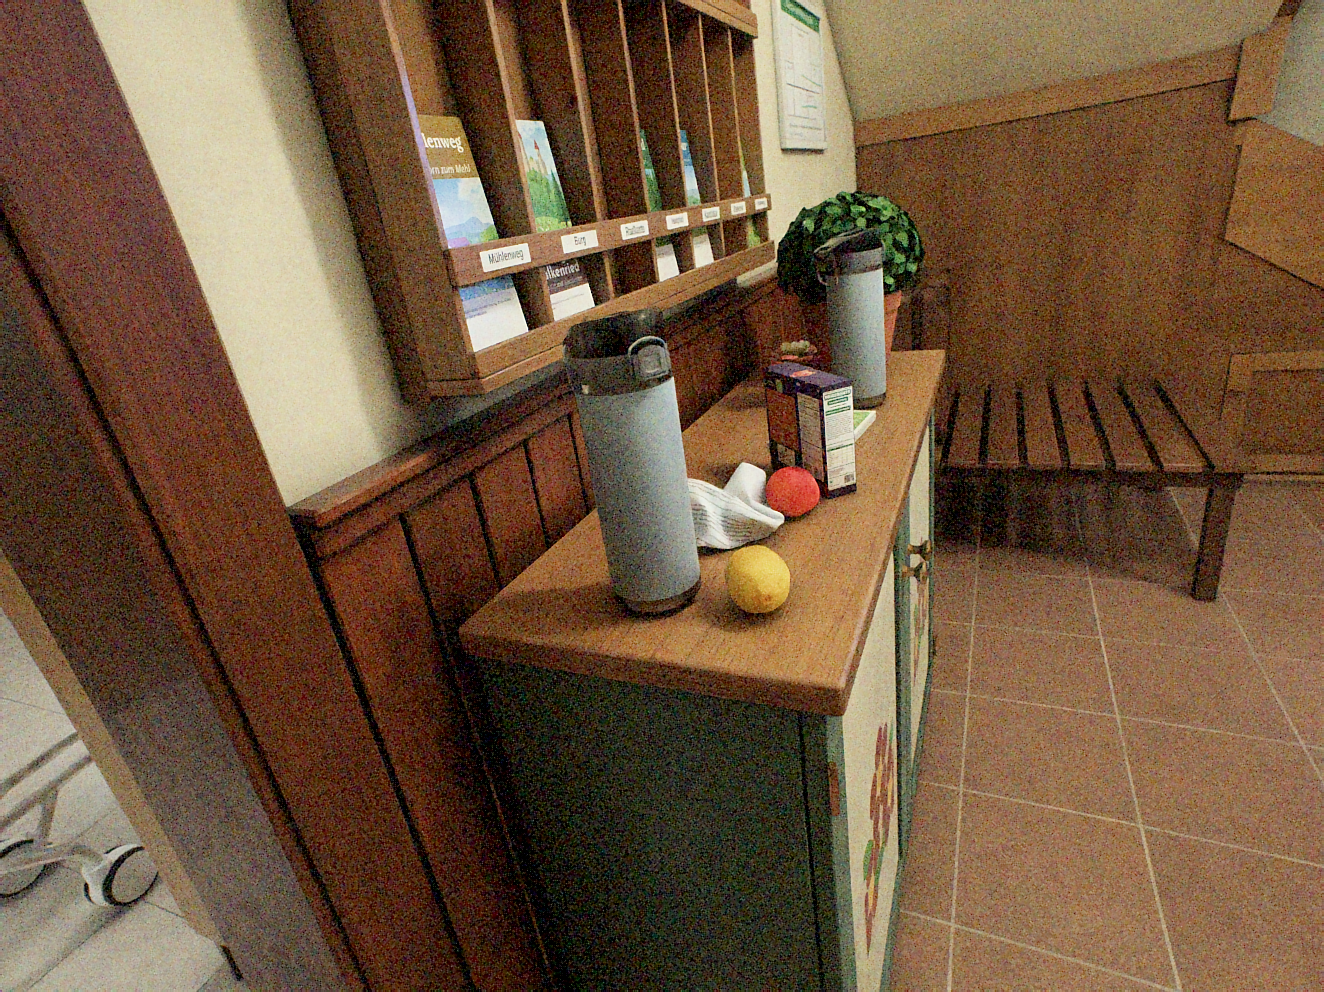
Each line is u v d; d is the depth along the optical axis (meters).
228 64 0.480
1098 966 1.081
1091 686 1.627
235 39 0.484
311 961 0.597
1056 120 2.238
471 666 0.702
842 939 0.635
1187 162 2.156
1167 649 1.707
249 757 0.498
